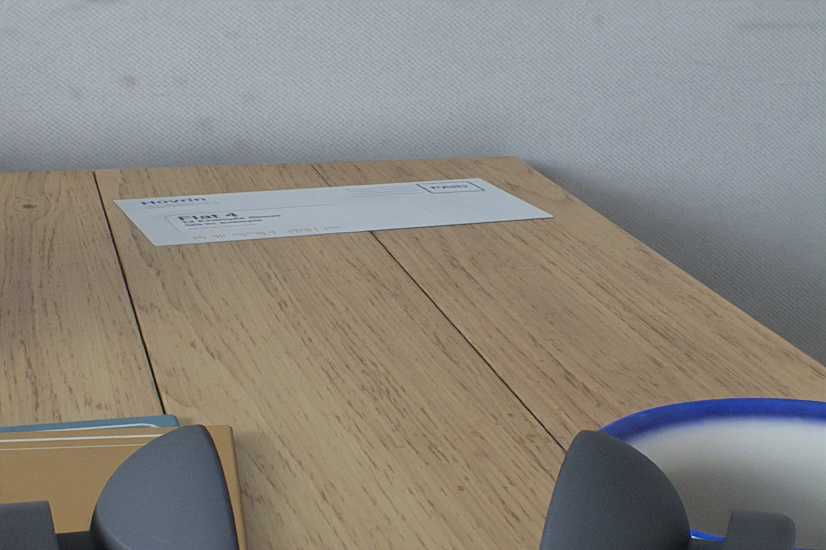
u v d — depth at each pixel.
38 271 0.843
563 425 0.644
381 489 0.582
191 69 1.082
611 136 1.162
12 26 1.048
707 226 1.205
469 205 0.984
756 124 1.181
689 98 1.163
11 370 0.698
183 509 0.172
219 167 1.083
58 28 1.054
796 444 0.420
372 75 1.109
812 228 1.224
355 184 1.040
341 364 0.710
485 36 1.114
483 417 0.651
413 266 0.860
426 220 0.949
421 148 1.136
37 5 1.046
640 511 0.175
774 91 1.174
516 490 0.583
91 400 0.664
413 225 0.939
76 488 0.561
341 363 0.711
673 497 0.183
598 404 0.667
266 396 0.671
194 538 0.170
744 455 0.421
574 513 0.172
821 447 0.418
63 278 0.831
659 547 0.175
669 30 1.140
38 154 1.083
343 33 1.093
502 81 1.129
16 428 0.624
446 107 1.128
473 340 0.744
